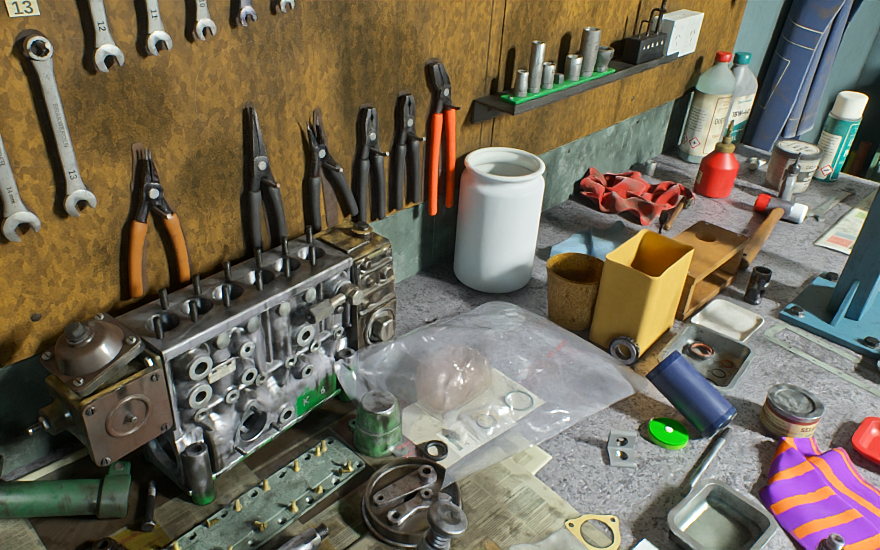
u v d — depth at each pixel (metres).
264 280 0.828
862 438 0.934
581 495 0.838
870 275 1.128
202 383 0.734
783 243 1.413
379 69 0.959
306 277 0.812
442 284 1.213
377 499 0.794
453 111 1.080
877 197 1.083
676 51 1.479
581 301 1.080
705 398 0.906
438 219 1.222
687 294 1.134
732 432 0.946
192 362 0.709
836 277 1.271
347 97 0.937
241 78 0.812
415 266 1.228
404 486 0.811
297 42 0.848
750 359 1.034
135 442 0.699
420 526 0.773
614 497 0.839
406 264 1.207
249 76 0.819
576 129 1.407
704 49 1.687
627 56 1.356
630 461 0.881
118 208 0.768
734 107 1.752
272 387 0.841
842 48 2.601
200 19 0.736
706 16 1.622
